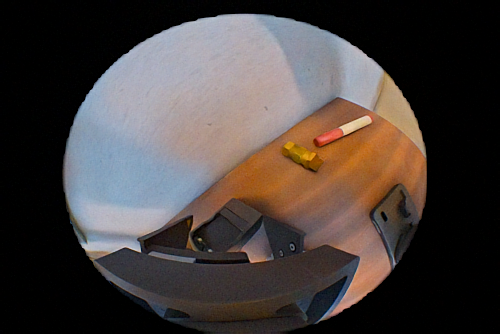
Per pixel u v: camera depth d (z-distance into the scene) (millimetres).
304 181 128
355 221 78
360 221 75
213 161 160
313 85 111
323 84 113
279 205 132
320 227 97
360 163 96
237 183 176
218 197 183
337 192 102
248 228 90
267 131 161
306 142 146
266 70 77
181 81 58
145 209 159
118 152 69
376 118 90
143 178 112
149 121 70
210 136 123
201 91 74
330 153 123
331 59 66
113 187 87
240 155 179
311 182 123
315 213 107
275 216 128
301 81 100
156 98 58
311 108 156
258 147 184
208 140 126
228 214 107
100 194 76
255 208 145
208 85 72
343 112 128
